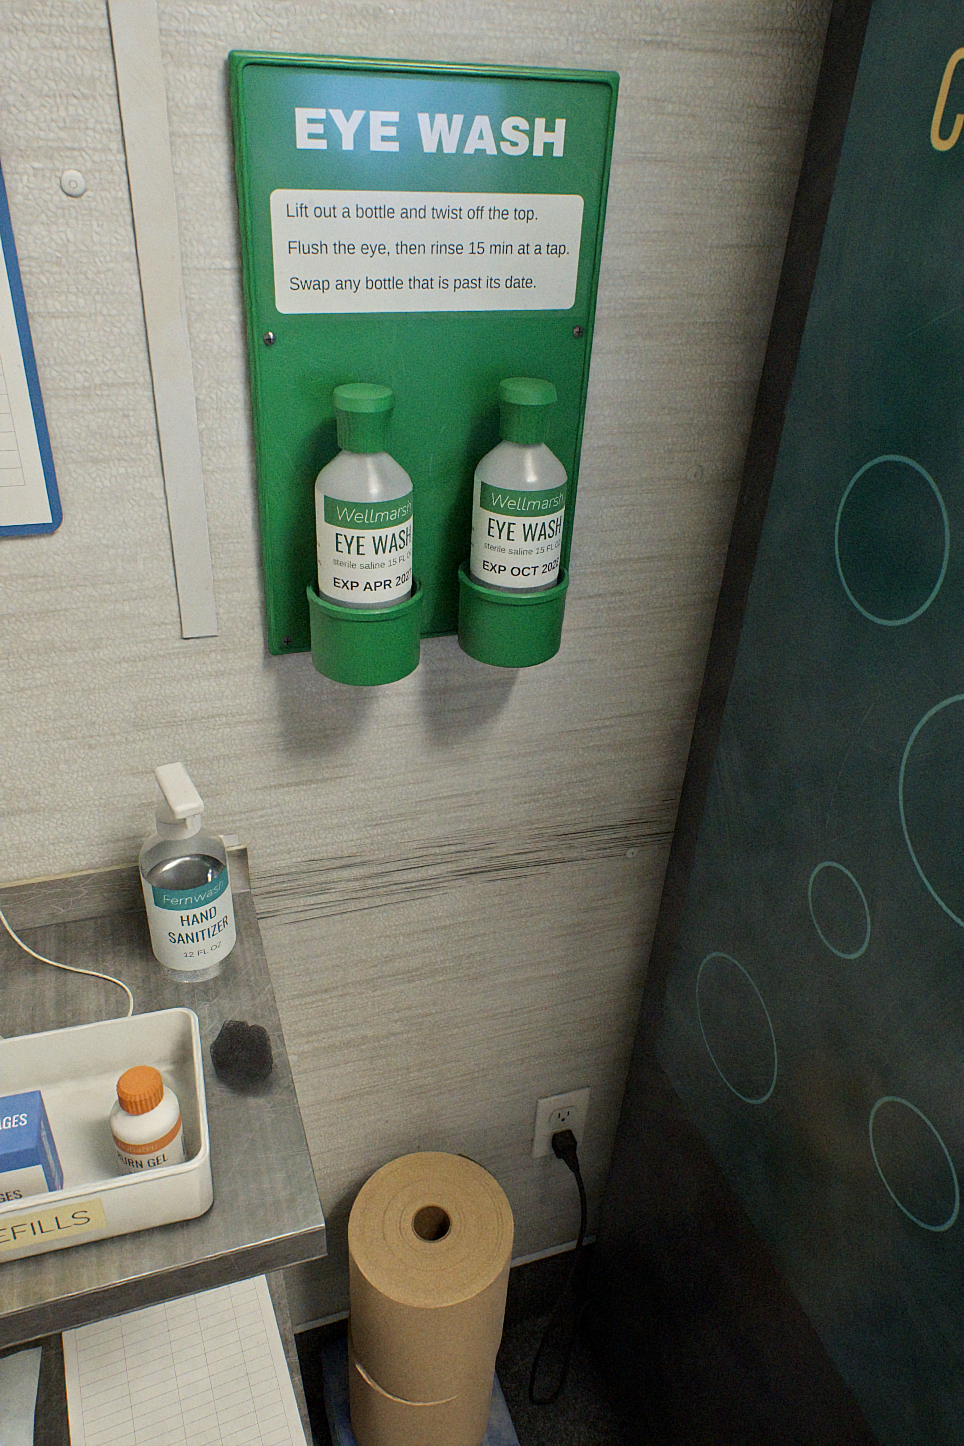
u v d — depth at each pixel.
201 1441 1.005
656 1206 1.203
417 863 0.999
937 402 0.629
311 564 0.787
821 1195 0.868
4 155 0.603
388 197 0.669
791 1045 0.881
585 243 0.725
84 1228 0.649
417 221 0.682
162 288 0.663
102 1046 0.744
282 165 0.640
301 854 0.947
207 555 0.766
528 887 1.066
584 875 1.083
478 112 0.659
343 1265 1.323
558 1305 1.341
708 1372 1.129
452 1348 1.089
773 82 0.720
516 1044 1.197
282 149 0.635
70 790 0.836
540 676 0.927
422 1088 1.184
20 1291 0.635
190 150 0.631
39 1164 0.625
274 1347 1.081
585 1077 1.275
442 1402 1.145
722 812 0.938
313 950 1.016
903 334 0.648
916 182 0.621
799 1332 0.933
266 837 0.924
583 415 0.794
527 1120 1.284
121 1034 0.743
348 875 0.979
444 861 1.009
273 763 0.885
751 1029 0.941
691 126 0.718
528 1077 1.238
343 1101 1.151
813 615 0.773
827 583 0.752
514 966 1.124
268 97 0.619
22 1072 0.735
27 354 0.656
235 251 0.668
